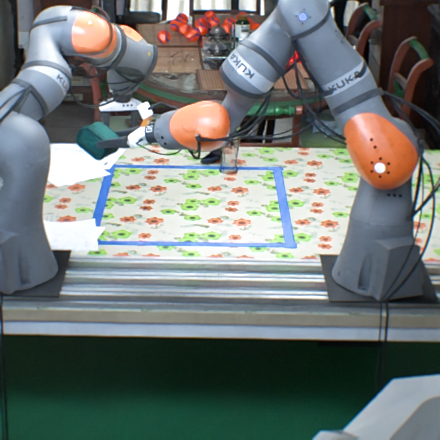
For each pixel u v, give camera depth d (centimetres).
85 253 331.2
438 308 298.3
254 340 380.1
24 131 290.2
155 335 301.3
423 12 646.4
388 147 284.6
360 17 681.7
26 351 371.0
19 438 324.4
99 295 298.0
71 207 364.0
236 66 290.8
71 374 357.9
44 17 318.6
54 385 351.6
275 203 369.6
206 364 364.9
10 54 720.5
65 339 378.9
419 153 293.9
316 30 281.5
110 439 324.7
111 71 357.4
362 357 370.4
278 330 300.5
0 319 291.5
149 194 375.4
